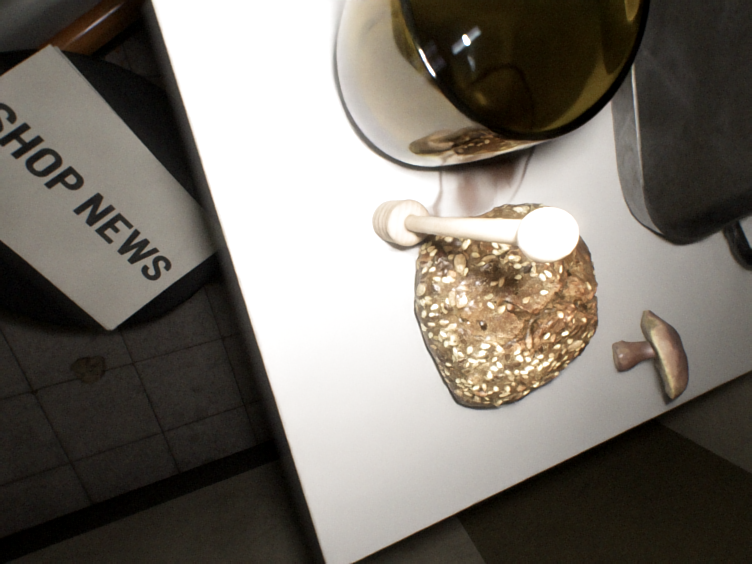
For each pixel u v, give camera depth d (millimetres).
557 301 170
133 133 368
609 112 203
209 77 138
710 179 238
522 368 171
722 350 289
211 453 925
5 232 352
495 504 668
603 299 233
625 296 239
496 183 189
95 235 376
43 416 785
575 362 237
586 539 579
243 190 151
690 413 713
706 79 218
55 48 335
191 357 859
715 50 215
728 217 228
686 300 261
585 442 257
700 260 256
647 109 208
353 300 177
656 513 599
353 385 187
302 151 155
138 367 826
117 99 359
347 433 192
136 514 802
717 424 669
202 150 143
